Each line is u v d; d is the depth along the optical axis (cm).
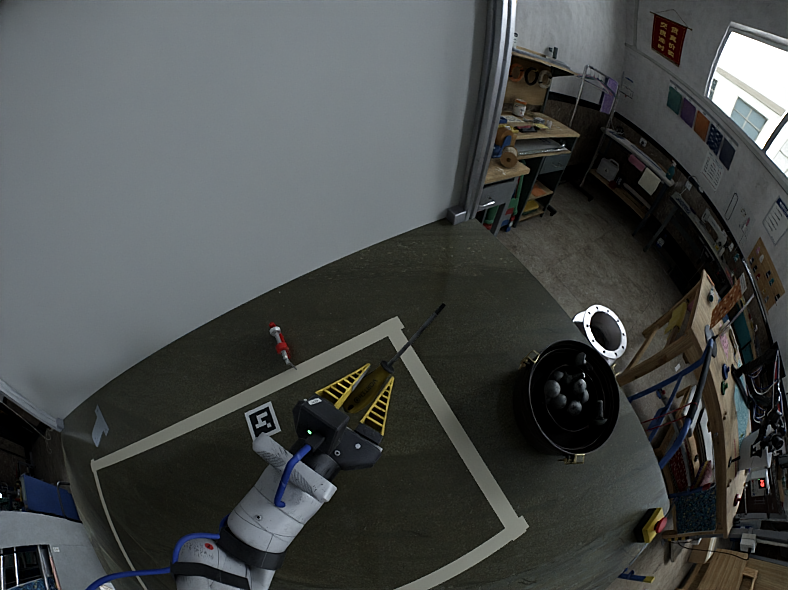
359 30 23.0
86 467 29.9
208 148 27.9
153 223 30.6
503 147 108.1
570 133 126.6
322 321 53.4
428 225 67.1
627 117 154.1
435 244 63.4
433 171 53.2
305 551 31.1
